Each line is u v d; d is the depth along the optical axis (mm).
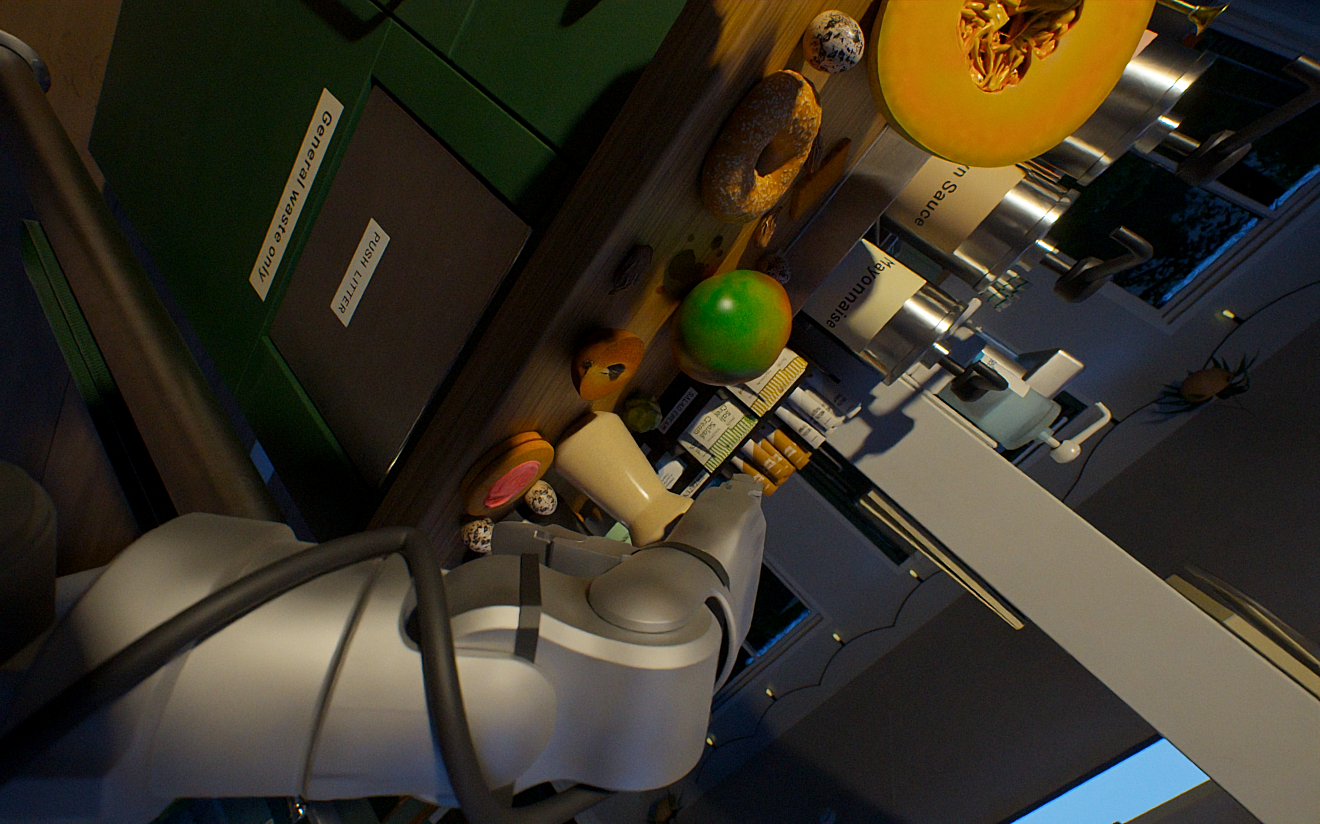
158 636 91
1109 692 1755
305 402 412
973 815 1811
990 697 2222
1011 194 395
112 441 398
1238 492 1994
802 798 2812
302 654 106
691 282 362
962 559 533
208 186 479
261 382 441
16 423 861
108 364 381
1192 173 378
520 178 297
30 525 104
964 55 267
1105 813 1392
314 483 406
